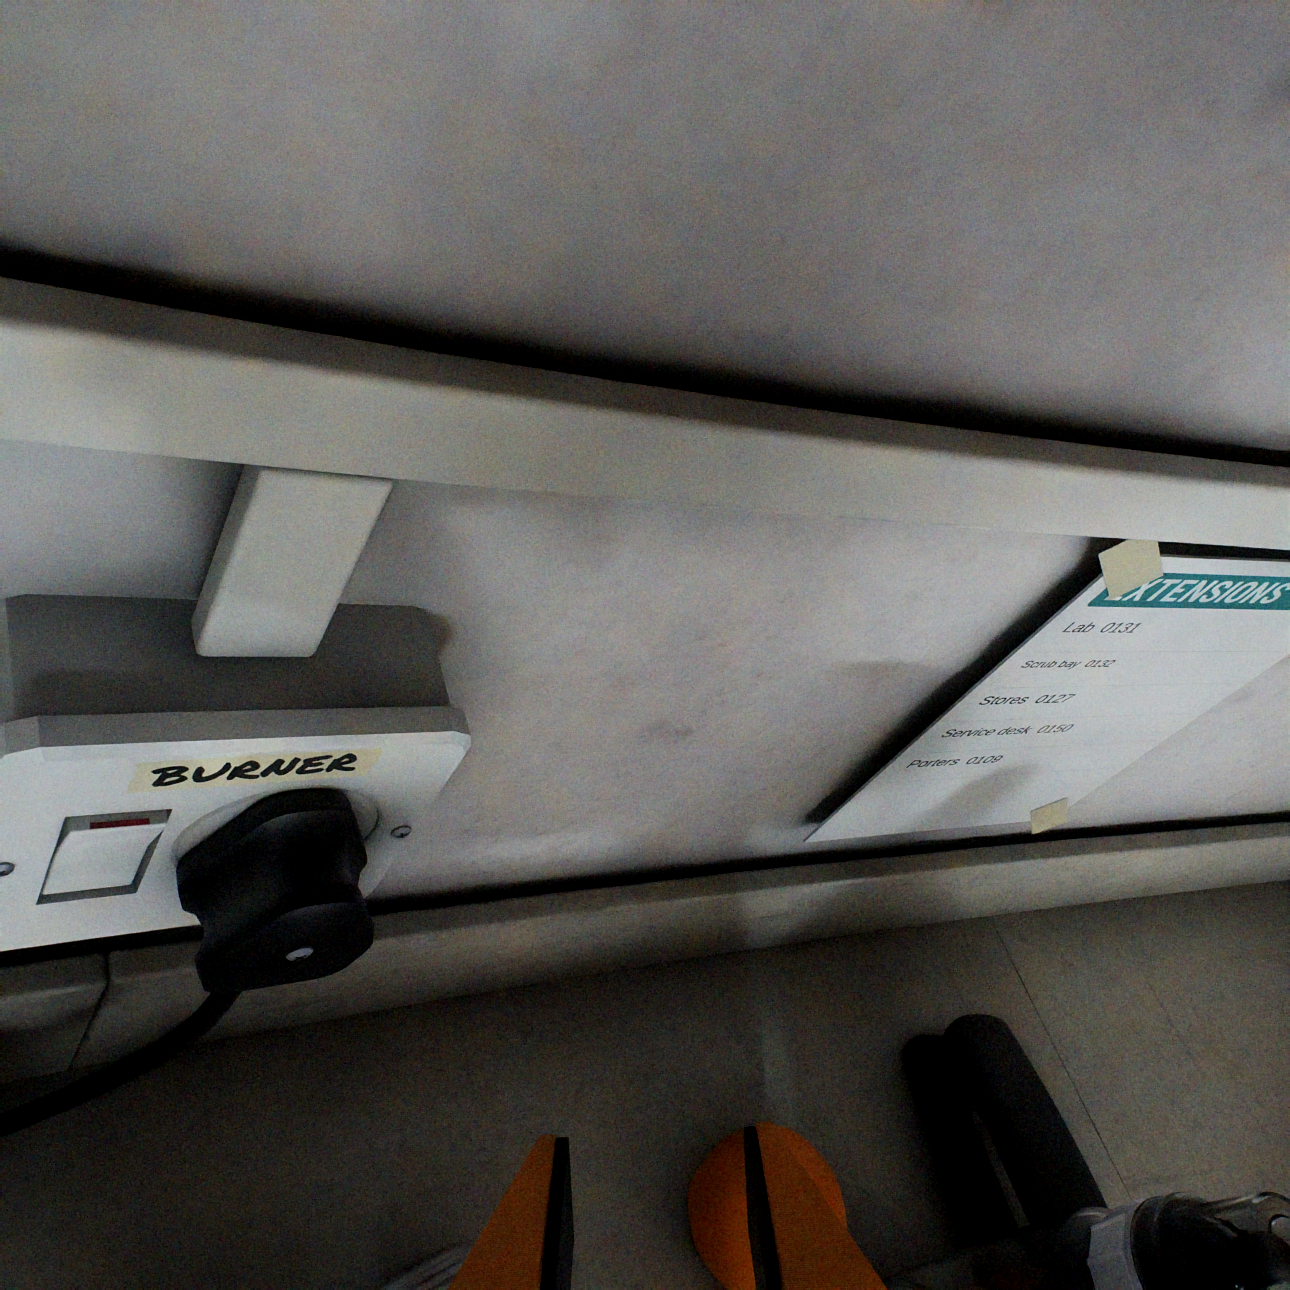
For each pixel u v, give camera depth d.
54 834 0.267
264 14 0.183
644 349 0.259
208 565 0.273
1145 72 0.243
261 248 0.212
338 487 0.237
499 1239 0.174
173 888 0.305
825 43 0.214
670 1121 0.528
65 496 0.245
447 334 0.239
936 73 0.227
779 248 0.248
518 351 0.248
